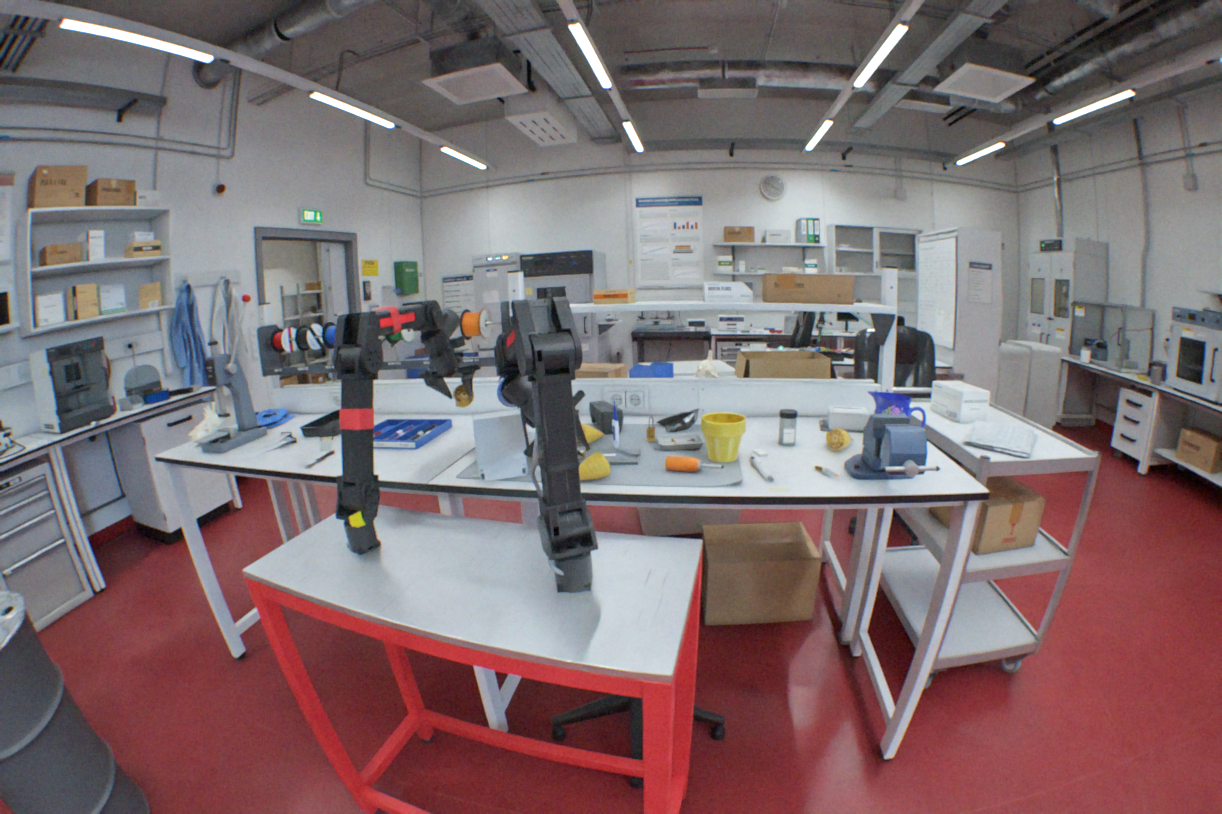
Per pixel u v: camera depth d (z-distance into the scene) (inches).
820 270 231.91
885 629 67.53
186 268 116.01
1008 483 53.79
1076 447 45.47
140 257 89.41
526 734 53.38
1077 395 154.40
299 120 154.19
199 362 122.91
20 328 60.36
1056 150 148.60
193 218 115.30
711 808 41.92
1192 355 86.93
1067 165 151.25
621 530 107.40
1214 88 45.93
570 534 29.95
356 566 32.55
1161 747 27.57
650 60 175.93
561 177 239.46
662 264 244.43
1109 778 28.52
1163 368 101.14
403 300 247.20
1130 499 91.27
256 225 143.77
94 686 43.14
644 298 247.59
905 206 215.16
